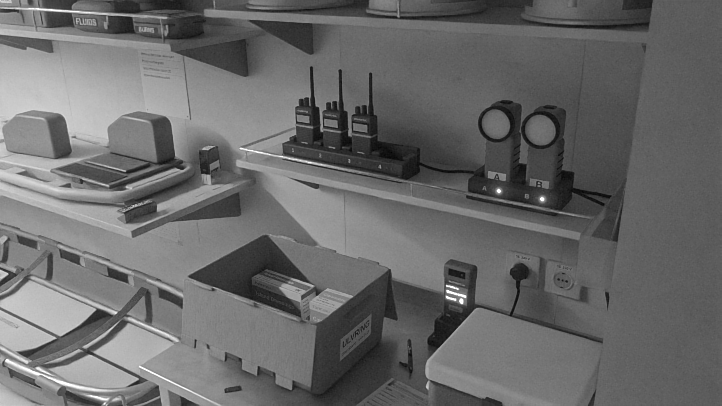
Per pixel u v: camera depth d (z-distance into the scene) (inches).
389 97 65.04
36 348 88.46
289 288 65.86
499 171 54.51
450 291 62.63
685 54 21.29
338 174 61.71
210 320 60.20
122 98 88.46
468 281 61.05
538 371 44.15
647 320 24.91
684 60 21.36
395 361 61.82
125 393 69.98
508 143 53.25
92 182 72.28
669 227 23.35
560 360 45.25
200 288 60.41
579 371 44.07
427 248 68.45
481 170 55.79
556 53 54.62
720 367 23.95
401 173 58.85
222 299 59.01
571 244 59.40
